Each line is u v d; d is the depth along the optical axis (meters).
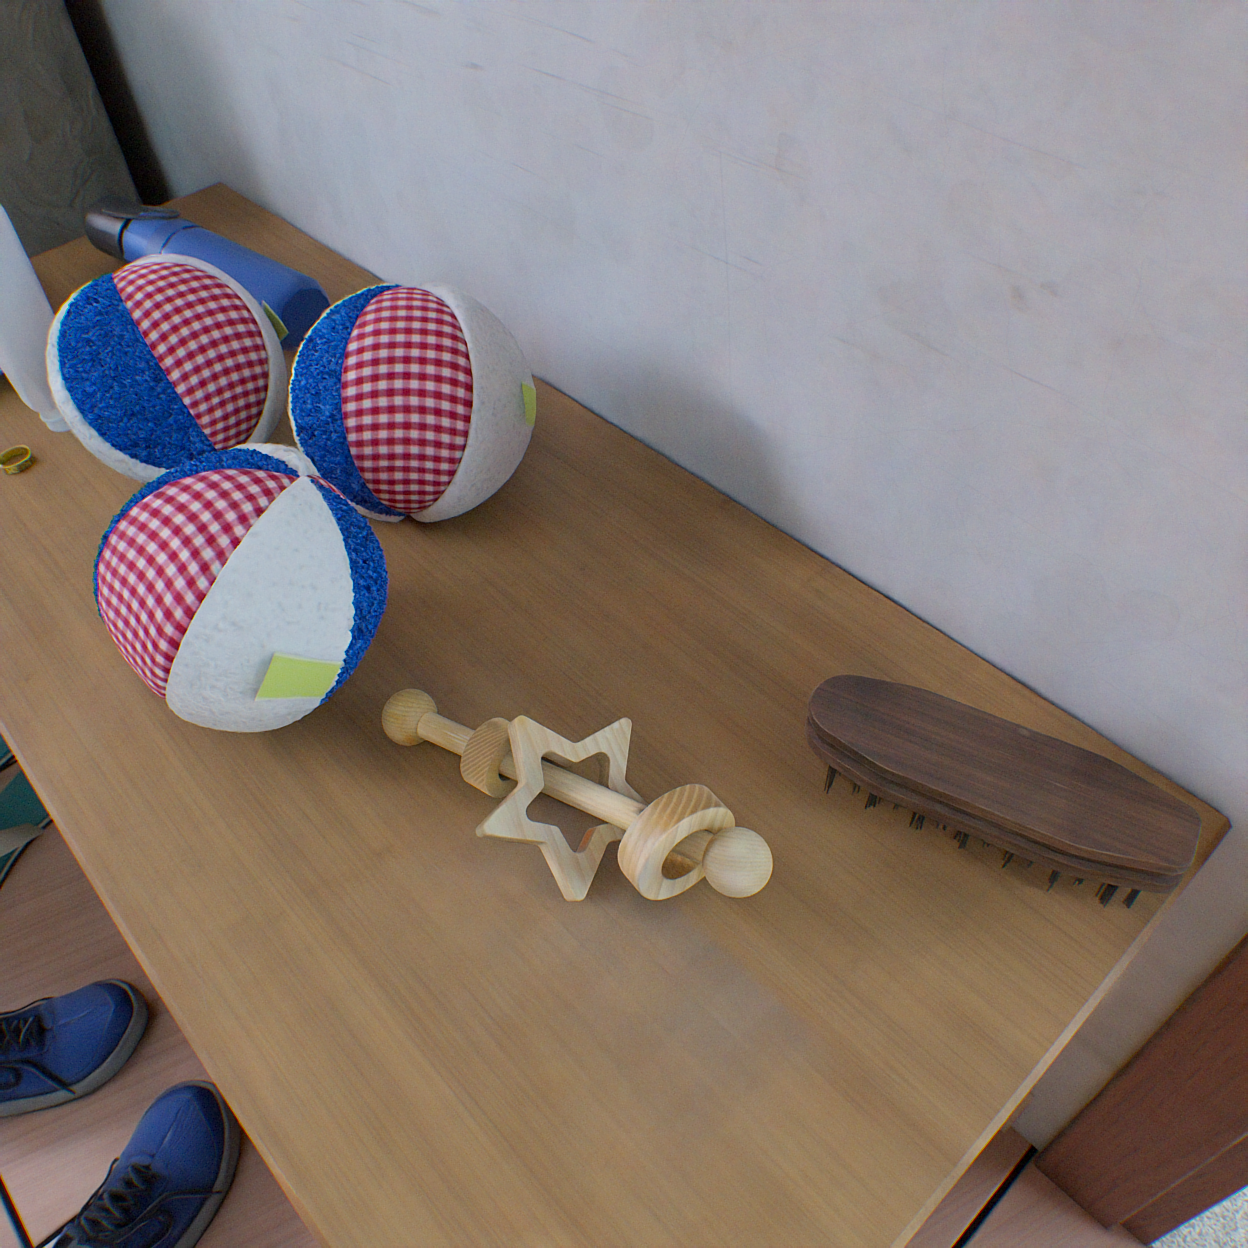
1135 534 0.375
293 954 0.391
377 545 0.449
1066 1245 0.664
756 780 0.433
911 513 0.460
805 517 0.519
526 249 0.576
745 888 0.361
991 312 0.370
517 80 0.500
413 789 0.439
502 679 0.477
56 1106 0.757
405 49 0.557
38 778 0.452
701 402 0.532
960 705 0.402
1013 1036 0.356
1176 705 0.403
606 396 0.597
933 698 0.405
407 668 0.484
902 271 0.390
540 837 0.389
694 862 0.389
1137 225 0.312
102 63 0.937
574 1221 0.324
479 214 0.593
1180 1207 0.599
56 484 0.594
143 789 0.446
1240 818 0.409
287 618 0.394
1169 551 0.368
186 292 0.520
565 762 0.407
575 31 0.451
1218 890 0.440
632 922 0.392
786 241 0.427
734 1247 0.317
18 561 0.550
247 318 0.535
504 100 0.516
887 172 0.371
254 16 0.665
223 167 0.849
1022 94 0.317
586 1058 0.359
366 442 0.477
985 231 0.354
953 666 0.468
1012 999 0.364
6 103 0.795
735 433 0.525
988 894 0.392
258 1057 0.365
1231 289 0.301
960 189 0.352
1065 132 0.313
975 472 0.418
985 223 0.352
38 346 0.580
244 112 0.759
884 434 0.445
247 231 0.793
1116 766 0.380
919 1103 0.343
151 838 0.429
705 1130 0.341
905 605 0.497
